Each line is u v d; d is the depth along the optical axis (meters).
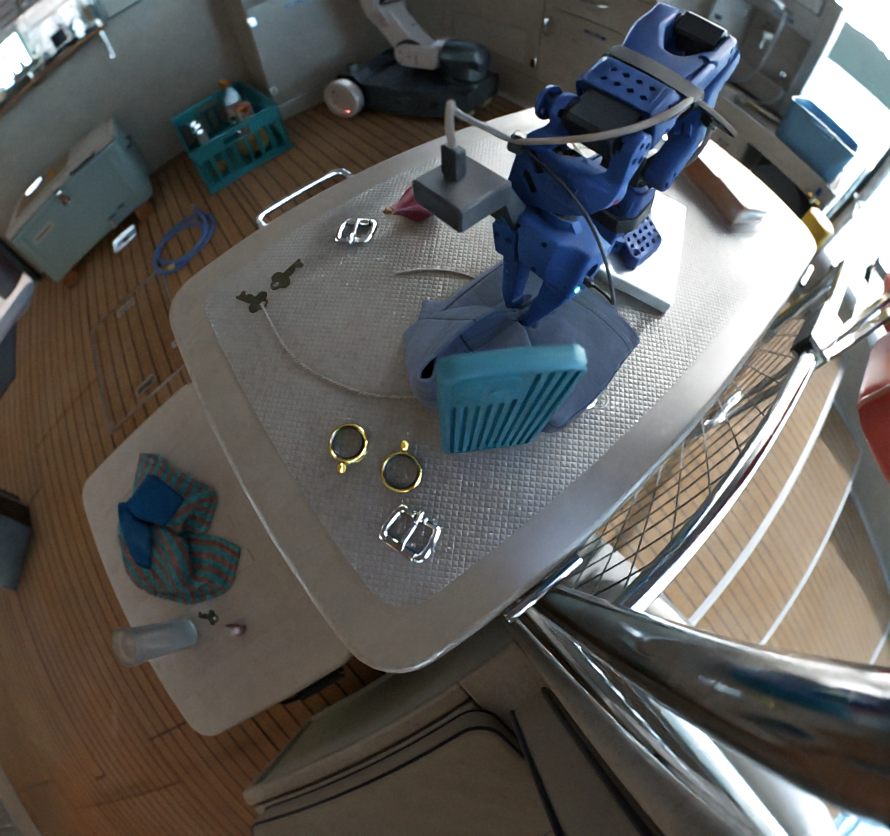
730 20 0.614
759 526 1.078
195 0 0.724
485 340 0.285
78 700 0.655
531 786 0.322
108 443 0.935
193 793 0.602
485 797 0.315
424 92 1.187
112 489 0.536
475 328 0.284
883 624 1.226
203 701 0.432
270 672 0.457
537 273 0.230
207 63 1.077
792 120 0.674
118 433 0.945
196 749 0.663
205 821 0.565
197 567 0.495
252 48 1.005
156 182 1.335
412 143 1.294
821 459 1.388
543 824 0.296
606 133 0.142
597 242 0.191
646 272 0.323
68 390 0.997
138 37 0.703
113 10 0.484
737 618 1.195
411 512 0.272
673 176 0.202
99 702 0.668
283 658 0.465
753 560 1.267
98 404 0.977
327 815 0.304
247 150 1.191
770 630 1.163
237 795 0.621
